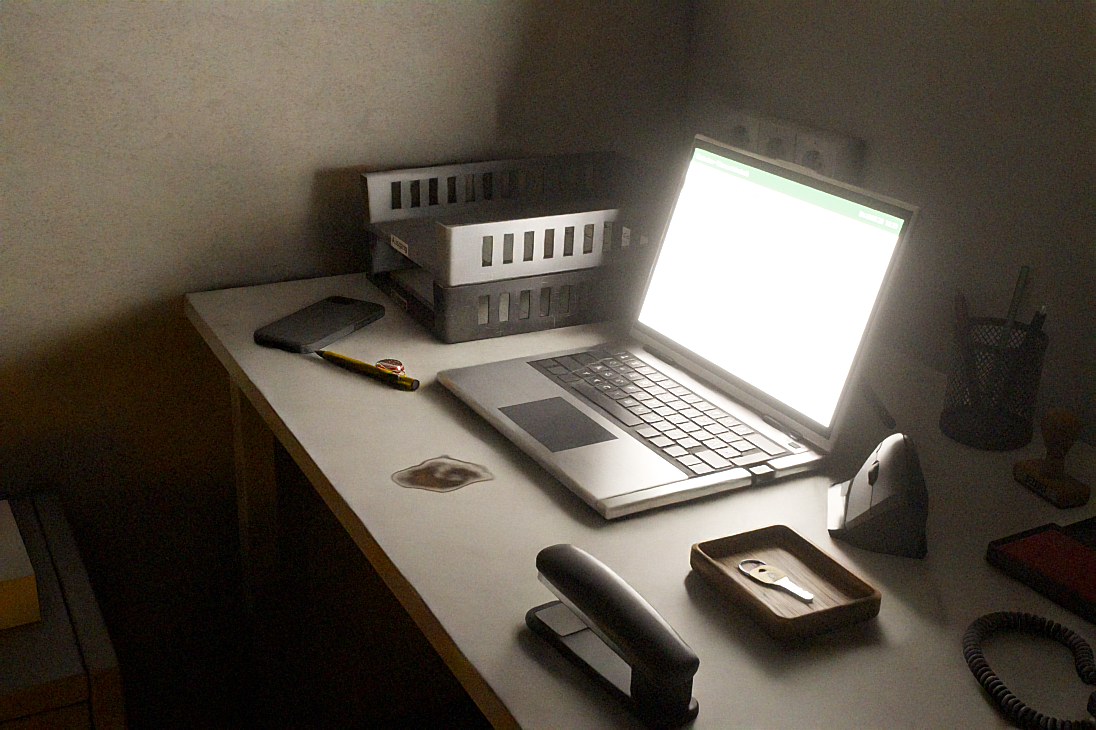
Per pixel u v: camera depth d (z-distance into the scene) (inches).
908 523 38.84
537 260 55.17
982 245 52.63
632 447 44.72
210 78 58.32
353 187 63.08
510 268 54.70
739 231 49.79
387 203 61.81
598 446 44.71
